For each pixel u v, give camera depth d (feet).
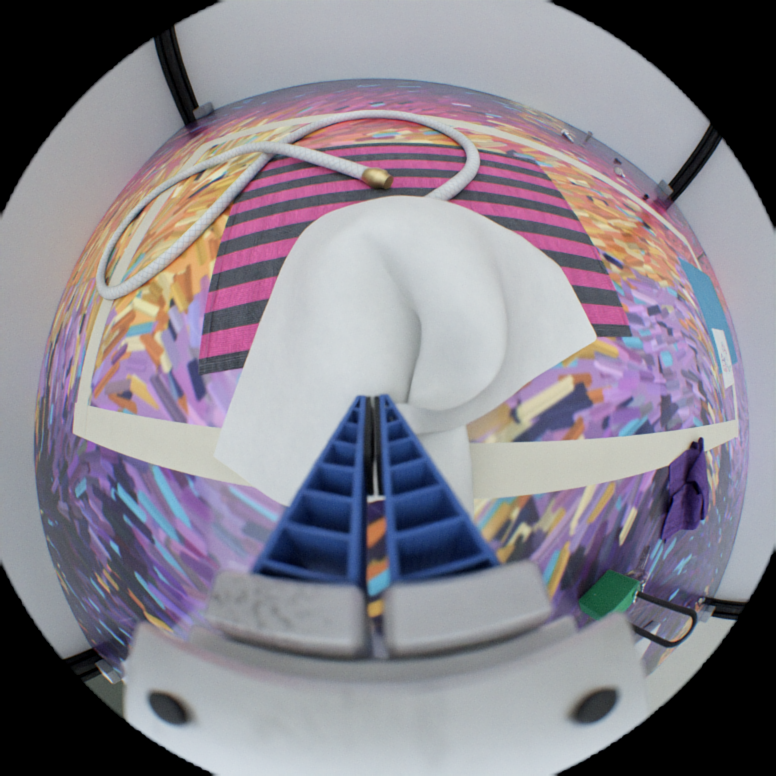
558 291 0.541
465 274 0.281
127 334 0.537
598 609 0.331
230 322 0.536
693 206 0.756
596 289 0.588
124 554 0.400
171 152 0.812
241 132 0.783
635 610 0.375
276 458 0.404
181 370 0.518
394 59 0.811
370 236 0.308
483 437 0.504
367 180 0.597
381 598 0.431
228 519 0.455
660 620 0.325
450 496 0.171
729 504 0.415
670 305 0.621
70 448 0.449
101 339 0.533
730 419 0.528
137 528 0.427
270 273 0.564
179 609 0.383
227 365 0.515
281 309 0.447
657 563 0.414
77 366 0.512
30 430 0.397
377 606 0.427
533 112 0.988
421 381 0.355
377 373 0.333
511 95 0.973
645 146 0.728
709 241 0.743
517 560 0.449
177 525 0.442
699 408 0.532
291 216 0.606
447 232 0.295
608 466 0.491
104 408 0.488
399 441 0.232
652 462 0.491
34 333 0.412
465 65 0.786
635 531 0.450
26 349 0.359
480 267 0.291
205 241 0.601
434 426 0.345
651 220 0.768
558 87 0.690
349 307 0.325
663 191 1.024
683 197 0.843
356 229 0.306
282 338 0.421
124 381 0.508
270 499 0.469
